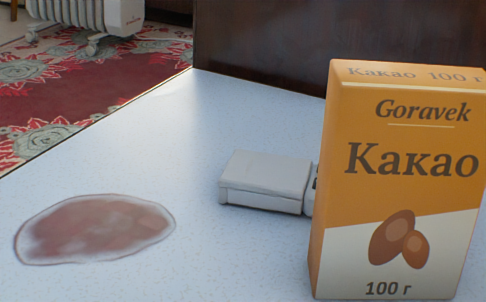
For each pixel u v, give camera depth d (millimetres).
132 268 369
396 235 331
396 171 313
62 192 438
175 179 462
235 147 511
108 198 435
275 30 623
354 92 293
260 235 406
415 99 295
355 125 301
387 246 335
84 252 379
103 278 359
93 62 2192
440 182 316
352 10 577
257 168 441
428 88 295
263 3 617
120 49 2324
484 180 316
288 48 625
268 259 384
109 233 396
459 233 332
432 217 326
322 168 338
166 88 613
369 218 326
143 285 356
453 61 551
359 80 299
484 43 531
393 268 342
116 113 558
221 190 429
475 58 540
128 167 474
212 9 647
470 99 295
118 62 2201
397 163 311
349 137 304
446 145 306
